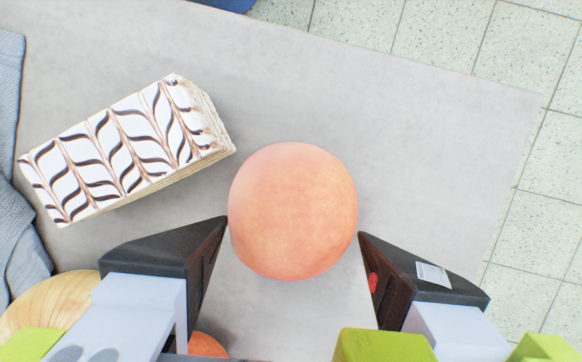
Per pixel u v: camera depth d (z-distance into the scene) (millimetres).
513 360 78
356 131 171
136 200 182
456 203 176
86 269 177
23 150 180
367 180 175
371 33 867
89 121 133
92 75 171
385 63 165
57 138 135
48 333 70
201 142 132
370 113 169
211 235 103
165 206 182
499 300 982
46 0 166
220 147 142
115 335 61
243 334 194
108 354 58
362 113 169
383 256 105
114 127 133
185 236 98
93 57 170
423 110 168
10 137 177
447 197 175
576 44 852
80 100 174
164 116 131
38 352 65
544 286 969
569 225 935
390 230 180
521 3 840
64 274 166
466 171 172
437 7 850
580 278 961
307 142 173
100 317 65
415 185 175
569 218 931
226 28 165
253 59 167
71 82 172
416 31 862
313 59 166
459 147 170
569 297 972
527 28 850
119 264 74
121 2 165
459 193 175
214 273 188
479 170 172
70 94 174
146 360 57
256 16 871
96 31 167
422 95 167
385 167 174
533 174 914
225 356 167
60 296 154
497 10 845
